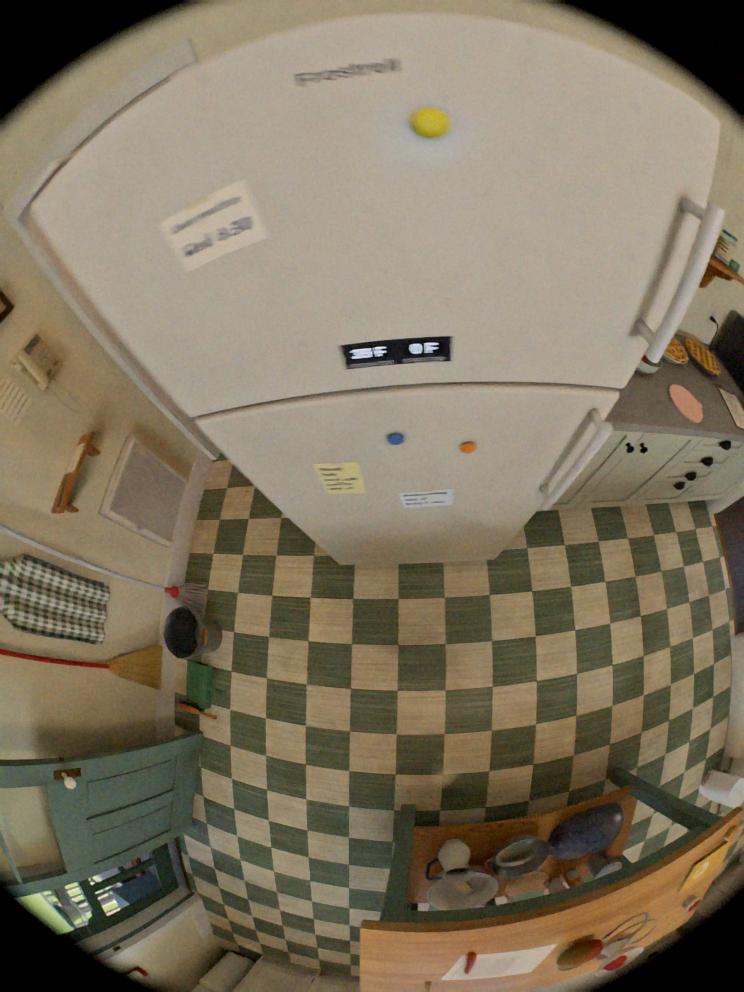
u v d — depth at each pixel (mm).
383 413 499
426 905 625
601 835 508
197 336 335
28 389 633
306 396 479
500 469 651
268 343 362
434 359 386
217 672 1417
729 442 668
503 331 333
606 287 236
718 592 1058
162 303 275
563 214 174
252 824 985
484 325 328
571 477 551
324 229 224
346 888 743
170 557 1586
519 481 698
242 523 1786
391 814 986
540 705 1124
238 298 292
